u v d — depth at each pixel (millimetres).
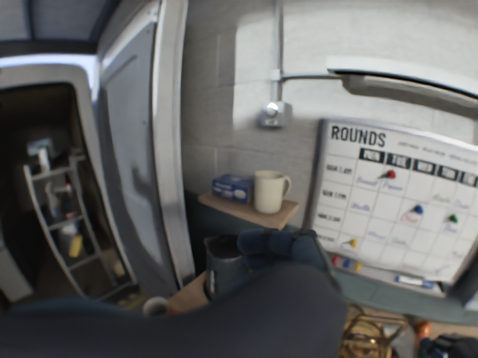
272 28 403
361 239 413
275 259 95
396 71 205
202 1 493
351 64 251
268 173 479
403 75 201
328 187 439
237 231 696
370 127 340
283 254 87
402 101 286
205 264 916
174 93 455
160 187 507
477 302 146
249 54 470
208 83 589
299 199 512
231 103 558
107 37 1199
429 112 251
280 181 415
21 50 600
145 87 418
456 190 234
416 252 320
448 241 258
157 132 447
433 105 240
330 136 403
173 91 455
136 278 1285
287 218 425
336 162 411
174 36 386
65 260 945
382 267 383
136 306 1124
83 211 1005
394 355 196
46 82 594
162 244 595
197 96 635
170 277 666
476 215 199
